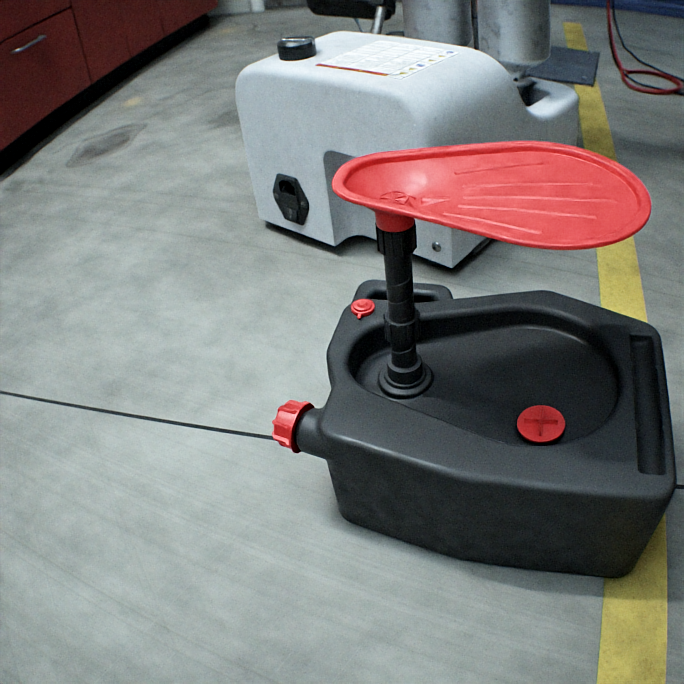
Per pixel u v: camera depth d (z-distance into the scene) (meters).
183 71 2.313
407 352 0.726
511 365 0.759
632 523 0.595
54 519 0.833
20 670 0.665
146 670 0.664
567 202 0.552
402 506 0.697
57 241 1.412
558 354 0.757
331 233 1.176
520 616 0.671
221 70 2.241
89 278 1.270
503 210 0.555
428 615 0.688
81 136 1.933
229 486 0.851
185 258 1.274
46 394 1.025
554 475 0.601
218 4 3.044
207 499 0.839
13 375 1.073
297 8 2.960
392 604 0.703
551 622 0.659
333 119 0.995
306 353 1.026
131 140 1.819
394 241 0.622
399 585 0.720
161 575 0.758
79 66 1.994
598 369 0.726
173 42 2.664
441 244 1.087
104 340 1.112
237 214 1.379
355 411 0.691
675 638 0.615
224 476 0.864
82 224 1.455
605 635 0.635
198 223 1.372
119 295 1.209
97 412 0.980
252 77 1.056
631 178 0.555
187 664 0.668
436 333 0.810
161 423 0.949
